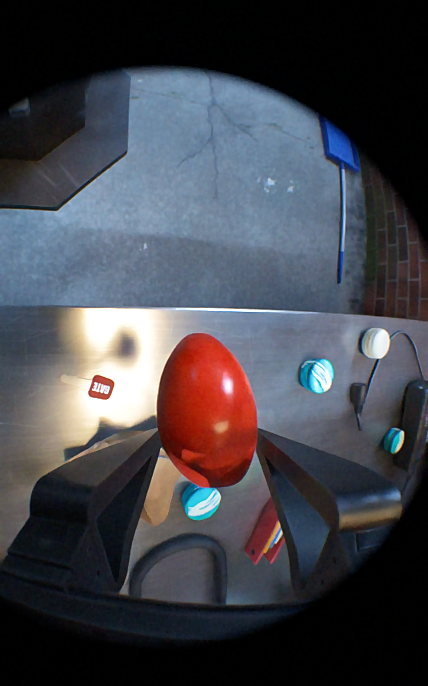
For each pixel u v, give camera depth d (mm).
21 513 240
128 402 255
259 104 1155
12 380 220
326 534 80
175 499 291
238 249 1246
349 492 58
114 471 83
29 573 53
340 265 1444
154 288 1153
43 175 192
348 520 54
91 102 191
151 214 1097
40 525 66
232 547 334
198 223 1166
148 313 247
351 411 363
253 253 1275
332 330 323
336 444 364
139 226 1090
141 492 109
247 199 1219
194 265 1192
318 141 1298
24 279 991
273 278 1333
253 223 1249
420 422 377
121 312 239
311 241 1375
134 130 1012
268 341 294
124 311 240
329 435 355
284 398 315
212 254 1210
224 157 1150
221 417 104
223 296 1262
